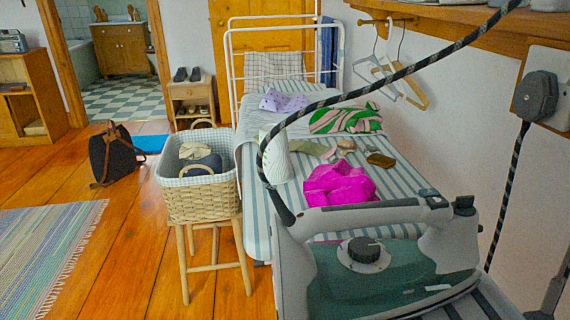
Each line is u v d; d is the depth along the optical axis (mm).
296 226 411
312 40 3417
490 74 801
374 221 416
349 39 1848
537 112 427
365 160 829
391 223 422
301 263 411
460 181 950
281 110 1160
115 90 4877
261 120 1084
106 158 2452
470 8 621
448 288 423
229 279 1689
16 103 3134
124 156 2591
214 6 3103
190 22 3310
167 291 1632
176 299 1589
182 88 3191
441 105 1015
